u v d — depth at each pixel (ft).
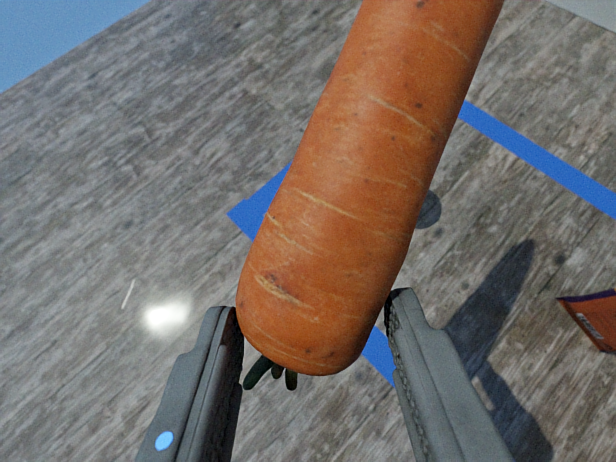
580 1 1.945
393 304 0.386
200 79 2.020
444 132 0.338
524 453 1.190
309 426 1.270
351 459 1.220
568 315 1.357
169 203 1.697
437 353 0.315
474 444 0.242
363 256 0.331
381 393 1.296
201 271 1.543
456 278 1.447
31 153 1.889
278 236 0.347
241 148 1.798
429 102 0.314
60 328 1.486
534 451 1.190
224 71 2.031
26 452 1.304
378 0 0.317
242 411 1.306
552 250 1.465
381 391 1.299
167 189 1.730
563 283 1.407
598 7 1.904
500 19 2.036
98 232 1.661
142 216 1.679
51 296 1.548
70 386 1.388
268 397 1.319
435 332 0.339
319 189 0.328
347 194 0.320
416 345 0.330
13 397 1.387
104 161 1.830
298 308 0.339
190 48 2.132
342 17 2.144
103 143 1.880
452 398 0.275
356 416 1.272
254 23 2.181
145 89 2.020
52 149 1.889
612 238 1.467
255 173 1.730
